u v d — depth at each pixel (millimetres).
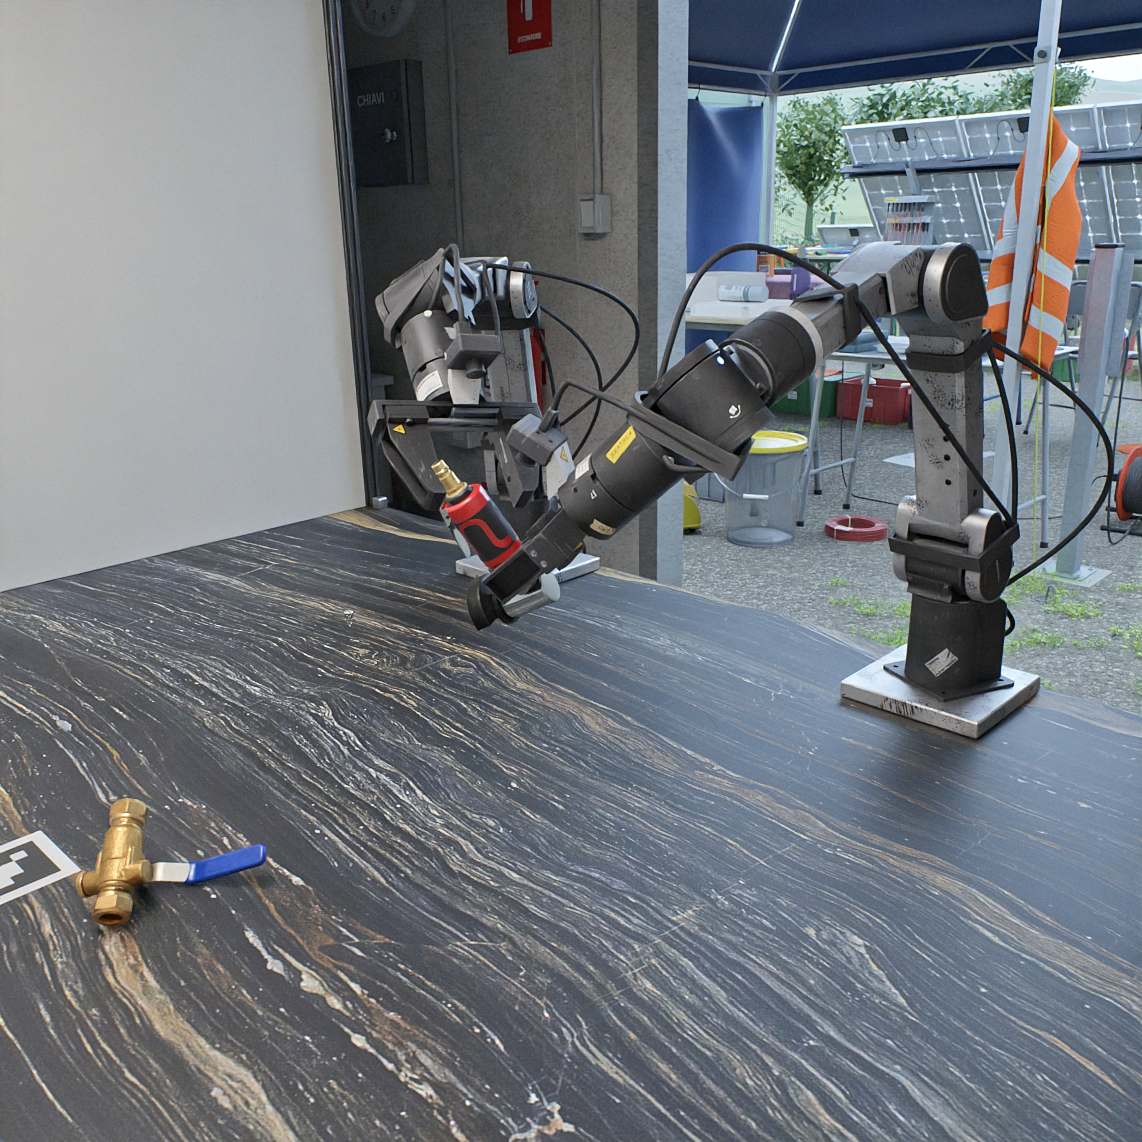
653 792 891
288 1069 607
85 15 1364
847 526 4139
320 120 1625
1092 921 716
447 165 2775
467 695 1084
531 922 730
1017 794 874
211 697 1094
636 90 2294
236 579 1463
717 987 663
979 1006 642
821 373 3952
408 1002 657
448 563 1509
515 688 1098
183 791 912
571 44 2390
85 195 1408
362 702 1074
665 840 822
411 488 865
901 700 1011
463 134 2705
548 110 2485
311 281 1670
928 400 857
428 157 2820
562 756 955
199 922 738
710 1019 637
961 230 8979
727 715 1026
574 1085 591
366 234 3091
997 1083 585
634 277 2422
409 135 2777
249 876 790
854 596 3401
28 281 1380
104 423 1487
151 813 879
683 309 740
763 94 6792
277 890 772
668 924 724
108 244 1441
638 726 1008
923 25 5923
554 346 2656
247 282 1594
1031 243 3140
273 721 1038
